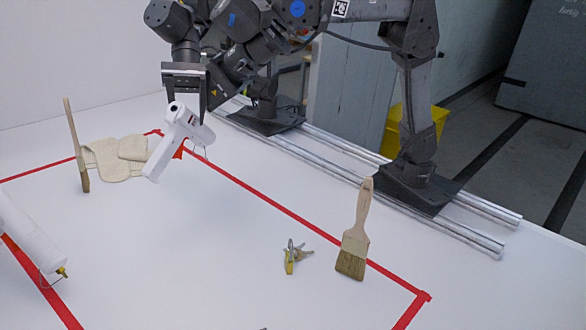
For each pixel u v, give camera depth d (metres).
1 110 1.113
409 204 0.899
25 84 1.132
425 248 0.829
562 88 3.607
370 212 0.922
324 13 0.651
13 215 0.645
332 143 1.178
